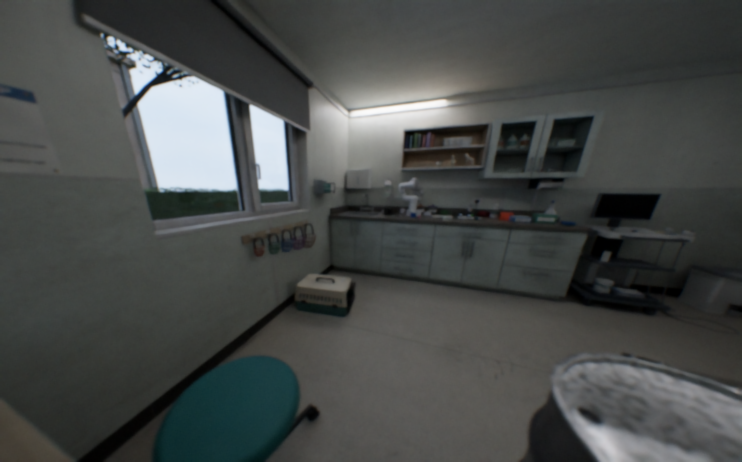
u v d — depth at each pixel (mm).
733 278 887
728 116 1599
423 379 1084
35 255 574
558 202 2081
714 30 1257
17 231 544
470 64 1607
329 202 2304
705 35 1297
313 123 1825
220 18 962
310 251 2023
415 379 1084
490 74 1743
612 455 335
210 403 563
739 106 1570
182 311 957
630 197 1730
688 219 1814
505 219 1962
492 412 924
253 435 491
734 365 1183
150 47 739
